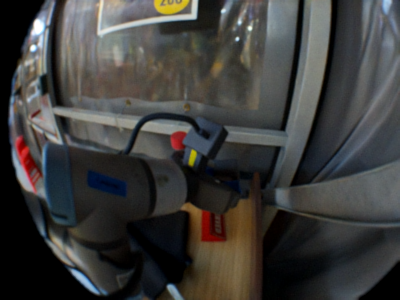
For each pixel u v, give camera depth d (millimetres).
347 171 1665
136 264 68
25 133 916
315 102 343
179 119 155
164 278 157
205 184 183
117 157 109
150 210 115
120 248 75
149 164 133
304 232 1017
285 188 294
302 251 859
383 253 500
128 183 99
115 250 69
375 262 468
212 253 258
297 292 535
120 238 80
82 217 58
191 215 342
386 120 1409
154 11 235
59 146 65
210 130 197
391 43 1142
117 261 65
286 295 531
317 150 2091
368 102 1789
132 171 109
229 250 267
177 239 269
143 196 108
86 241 54
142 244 228
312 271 676
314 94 336
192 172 188
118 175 95
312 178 1599
